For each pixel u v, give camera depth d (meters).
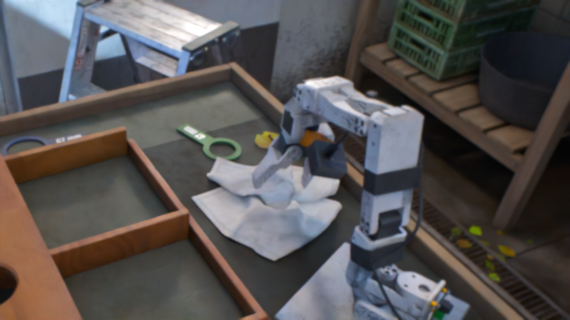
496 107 2.254
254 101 1.221
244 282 0.890
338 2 2.681
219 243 0.945
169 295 0.872
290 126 0.854
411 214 2.348
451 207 2.381
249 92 1.228
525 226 2.307
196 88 1.259
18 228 0.760
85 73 1.940
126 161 1.088
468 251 2.213
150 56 2.093
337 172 0.816
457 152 2.627
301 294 0.851
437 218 2.333
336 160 0.815
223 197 1.017
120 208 1.001
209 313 0.850
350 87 0.797
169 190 0.988
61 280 0.700
